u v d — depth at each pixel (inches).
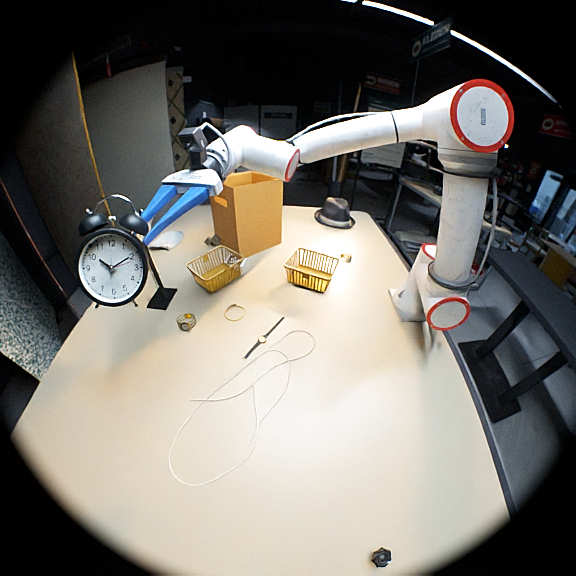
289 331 22.99
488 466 10.31
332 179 98.79
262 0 85.18
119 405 14.21
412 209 151.23
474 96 6.49
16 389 26.93
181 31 77.16
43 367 22.24
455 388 17.25
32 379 31.08
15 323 19.65
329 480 11.83
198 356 19.69
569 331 19.26
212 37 118.27
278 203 31.86
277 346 21.42
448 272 15.05
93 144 40.51
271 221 32.97
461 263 13.90
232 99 224.27
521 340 52.44
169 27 65.38
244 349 20.86
